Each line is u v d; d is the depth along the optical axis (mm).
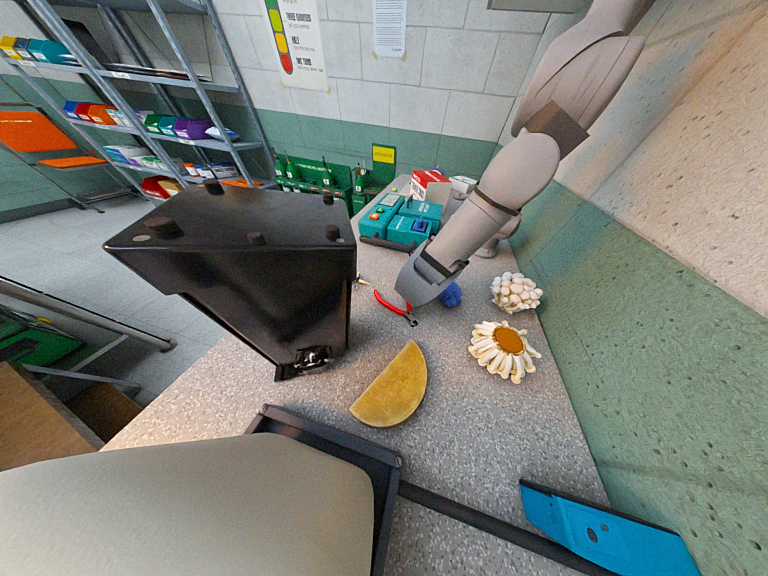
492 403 252
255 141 1631
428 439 218
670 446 173
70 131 1950
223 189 139
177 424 207
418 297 293
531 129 163
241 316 140
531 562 163
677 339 187
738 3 208
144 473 62
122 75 1191
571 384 284
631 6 131
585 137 143
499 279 371
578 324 299
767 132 166
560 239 391
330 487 99
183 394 227
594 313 277
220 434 204
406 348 269
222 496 64
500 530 159
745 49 193
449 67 1023
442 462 204
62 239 1670
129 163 1840
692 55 239
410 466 200
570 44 133
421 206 579
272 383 245
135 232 87
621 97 332
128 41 1314
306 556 54
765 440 132
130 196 2388
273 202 142
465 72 1020
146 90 1586
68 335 793
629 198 271
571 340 303
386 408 215
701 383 165
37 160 1831
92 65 1200
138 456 69
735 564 131
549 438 230
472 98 1087
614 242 275
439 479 195
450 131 1227
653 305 212
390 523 152
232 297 123
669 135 241
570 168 419
